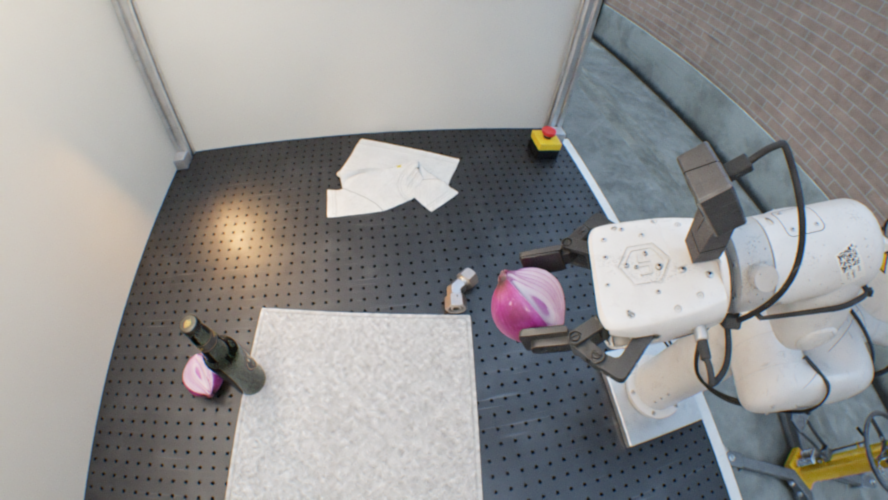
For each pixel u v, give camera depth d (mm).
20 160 375
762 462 1054
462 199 876
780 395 286
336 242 776
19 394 335
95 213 562
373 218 824
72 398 440
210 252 739
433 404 574
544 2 772
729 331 224
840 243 171
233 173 900
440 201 864
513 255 780
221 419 529
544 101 1015
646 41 3131
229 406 545
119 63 613
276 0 685
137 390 535
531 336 279
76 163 506
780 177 1982
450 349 637
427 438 538
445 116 1019
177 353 591
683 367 458
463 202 870
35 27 368
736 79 2224
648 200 2141
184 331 384
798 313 208
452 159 964
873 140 1281
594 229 296
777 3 1686
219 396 562
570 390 598
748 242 208
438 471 506
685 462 506
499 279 320
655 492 478
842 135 1473
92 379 500
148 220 756
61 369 429
